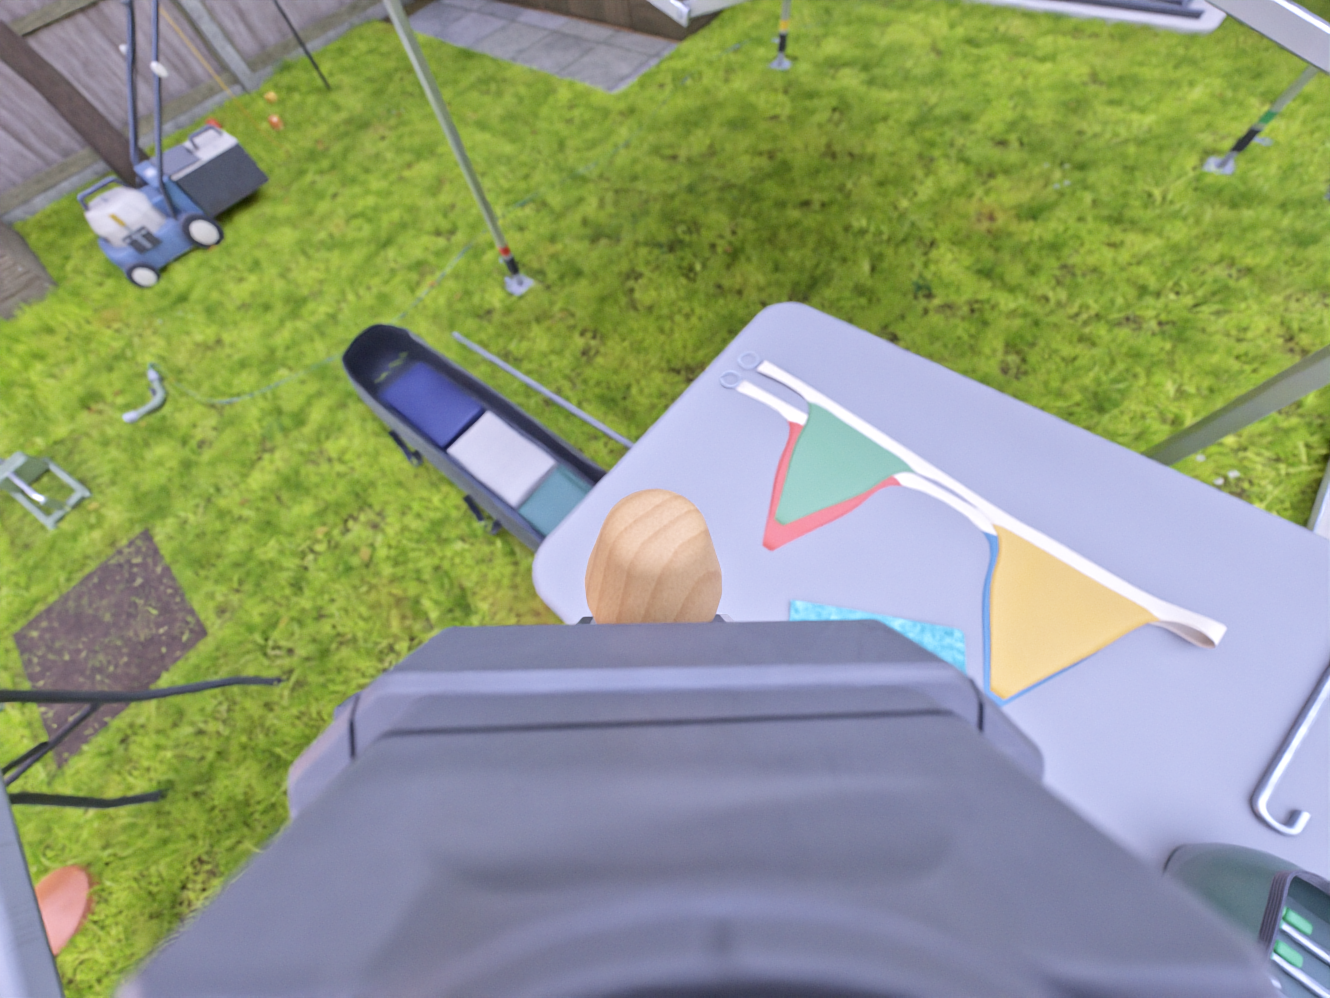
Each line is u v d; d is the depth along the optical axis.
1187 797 0.397
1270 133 1.718
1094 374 1.381
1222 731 0.413
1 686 1.417
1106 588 0.475
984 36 2.225
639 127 2.272
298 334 1.955
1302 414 1.257
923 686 0.067
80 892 1.119
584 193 2.116
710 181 2.030
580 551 0.570
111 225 2.120
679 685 0.066
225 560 1.504
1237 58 1.920
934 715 0.058
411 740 0.054
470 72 2.828
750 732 0.055
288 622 1.380
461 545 1.403
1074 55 2.071
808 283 1.715
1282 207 1.579
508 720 0.058
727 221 1.907
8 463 1.738
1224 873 0.333
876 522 0.537
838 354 0.649
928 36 2.337
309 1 3.123
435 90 1.311
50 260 2.505
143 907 1.116
